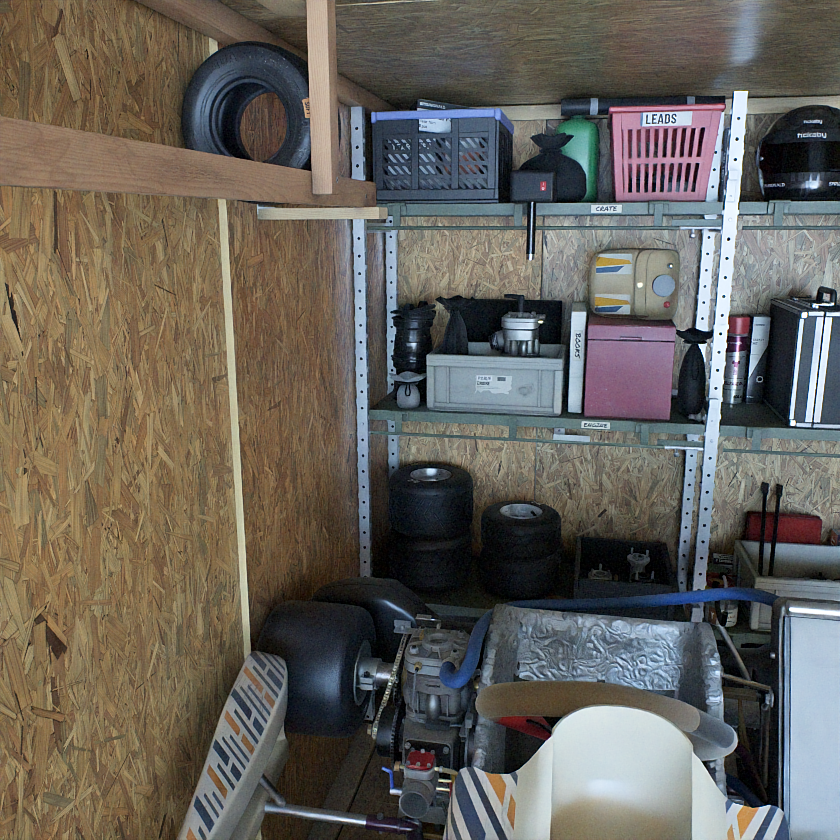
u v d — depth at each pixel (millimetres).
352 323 2376
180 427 1418
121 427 1235
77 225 1106
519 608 1496
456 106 2299
